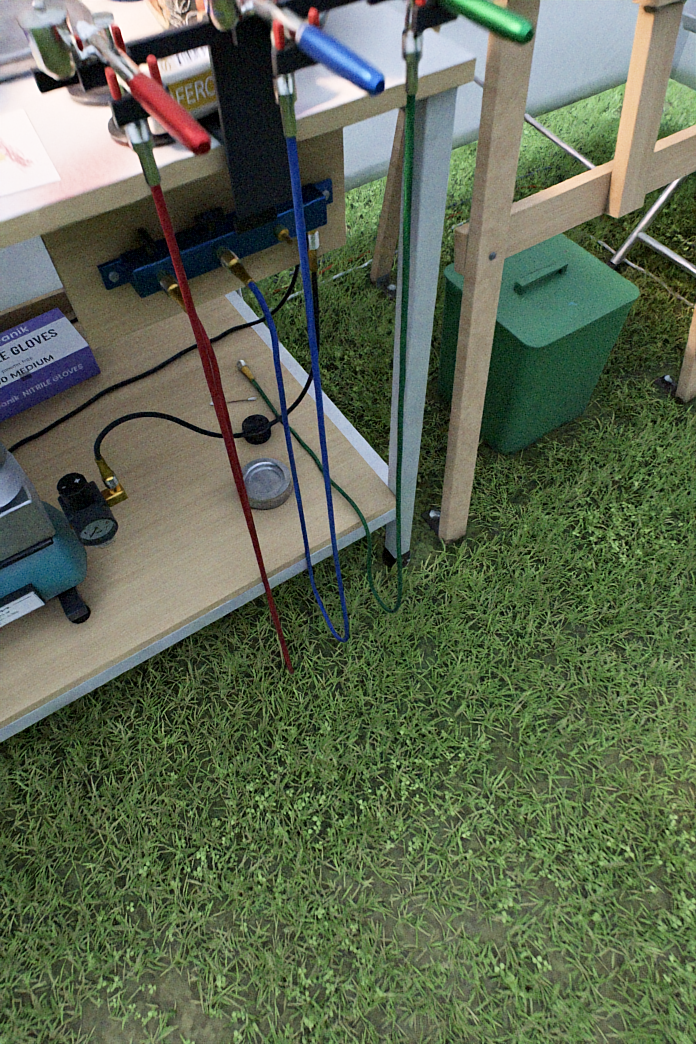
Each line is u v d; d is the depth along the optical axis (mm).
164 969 817
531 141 1850
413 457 896
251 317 1213
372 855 885
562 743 956
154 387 1096
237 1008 798
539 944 825
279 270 709
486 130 700
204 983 812
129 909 858
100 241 580
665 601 1073
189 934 832
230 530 937
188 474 994
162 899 863
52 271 1325
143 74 309
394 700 999
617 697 993
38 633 858
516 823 902
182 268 427
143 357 1136
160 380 1105
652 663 1008
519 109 696
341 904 855
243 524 942
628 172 838
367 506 953
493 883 863
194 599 879
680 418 1290
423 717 976
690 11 1093
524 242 844
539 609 1075
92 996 808
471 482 1063
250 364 1120
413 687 1010
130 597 883
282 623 1074
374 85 306
